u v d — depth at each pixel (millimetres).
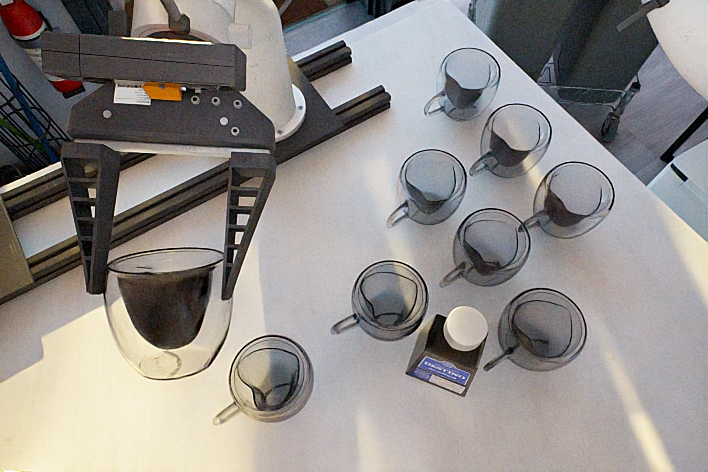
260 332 661
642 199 751
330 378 634
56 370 640
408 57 881
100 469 589
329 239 722
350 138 803
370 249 715
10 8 1212
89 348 652
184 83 326
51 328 664
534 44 1466
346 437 603
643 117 1788
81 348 652
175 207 719
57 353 650
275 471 587
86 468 590
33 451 598
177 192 724
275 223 734
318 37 1965
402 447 598
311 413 615
